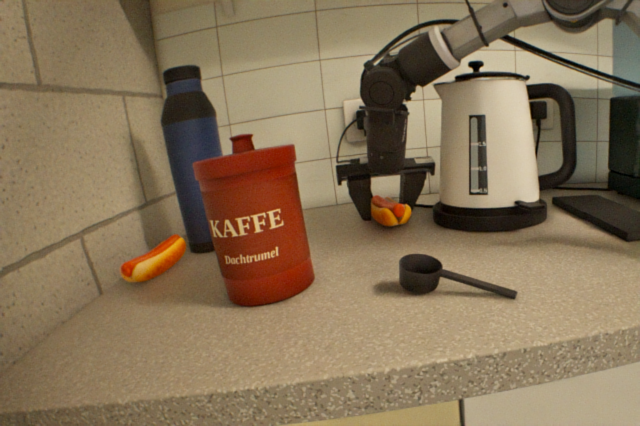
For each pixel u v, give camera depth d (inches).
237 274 14.00
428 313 13.46
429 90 29.45
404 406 11.33
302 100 27.62
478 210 21.66
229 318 13.81
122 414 9.42
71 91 14.88
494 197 21.27
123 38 18.98
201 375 10.46
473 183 21.17
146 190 22.99
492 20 15.36
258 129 27.71
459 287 15.26
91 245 17.05
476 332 12.17
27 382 9.82
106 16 16.91
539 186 23.39
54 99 13.70
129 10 19.16
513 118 20.16
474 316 13.11
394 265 17.82
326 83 27.50
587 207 24.40
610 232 20.88
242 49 24.81
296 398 10.46
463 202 21.84
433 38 16.22
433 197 31.59
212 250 22.23
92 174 17.15
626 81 19.72
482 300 14.15
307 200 31.02
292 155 14.03
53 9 12.64
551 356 11.72
